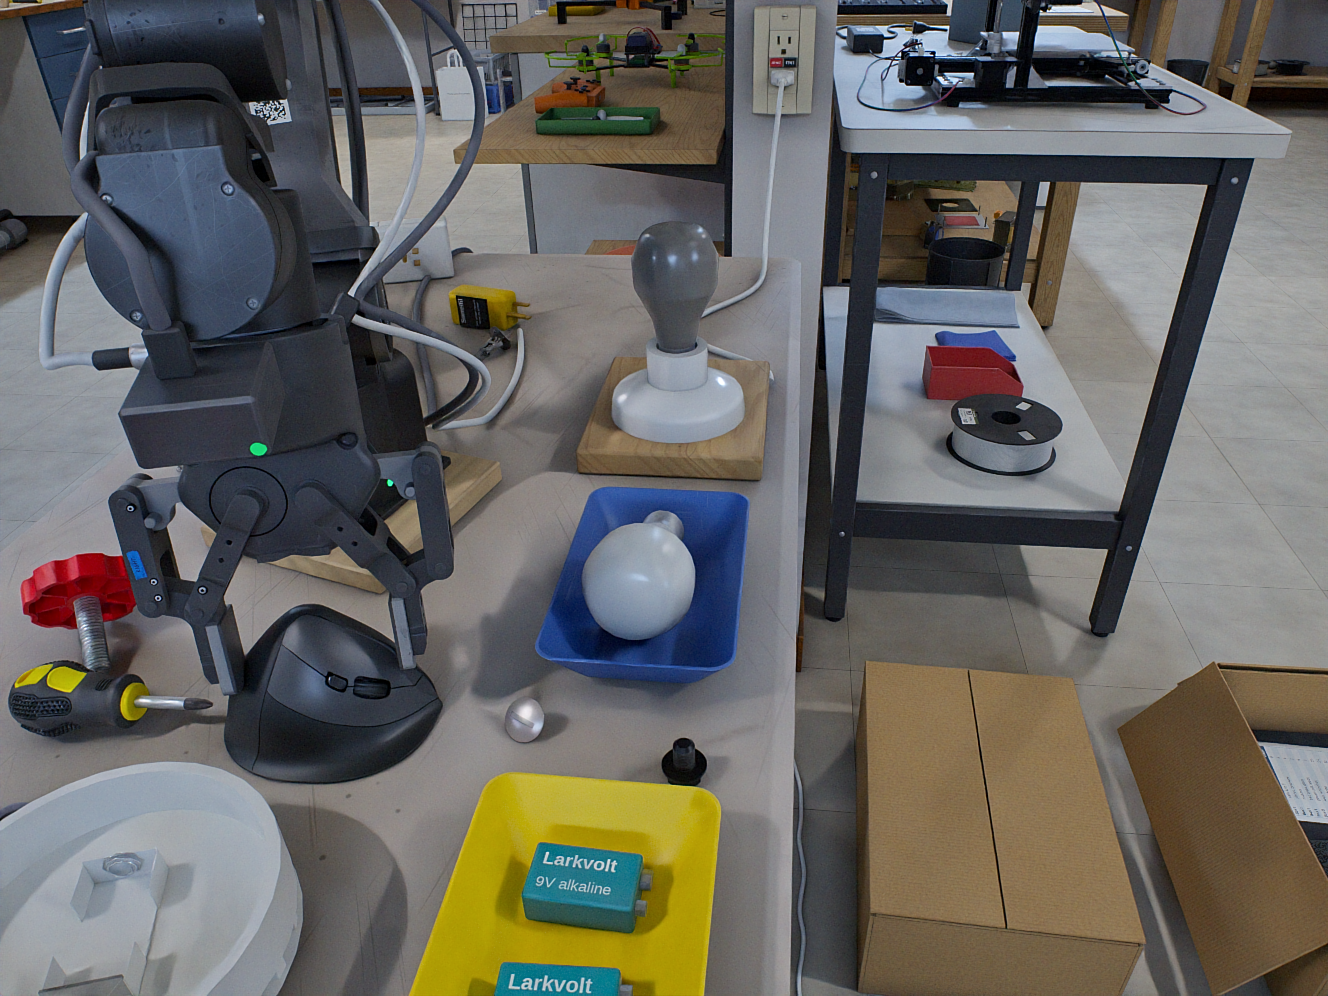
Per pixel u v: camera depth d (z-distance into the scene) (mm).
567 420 729
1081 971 1059
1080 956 1044
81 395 2643
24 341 2999
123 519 391
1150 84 1312
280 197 361
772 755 441
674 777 420
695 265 611
